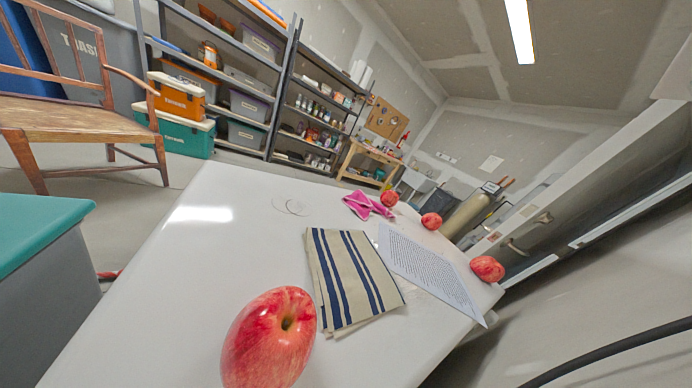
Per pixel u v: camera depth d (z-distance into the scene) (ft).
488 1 4.567
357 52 7.685
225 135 7.347
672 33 3.407
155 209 3.407
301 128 8.406
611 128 5.974
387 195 2.153
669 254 0.992
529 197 6.383
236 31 5.852
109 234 2.700
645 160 1.794
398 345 0.725
